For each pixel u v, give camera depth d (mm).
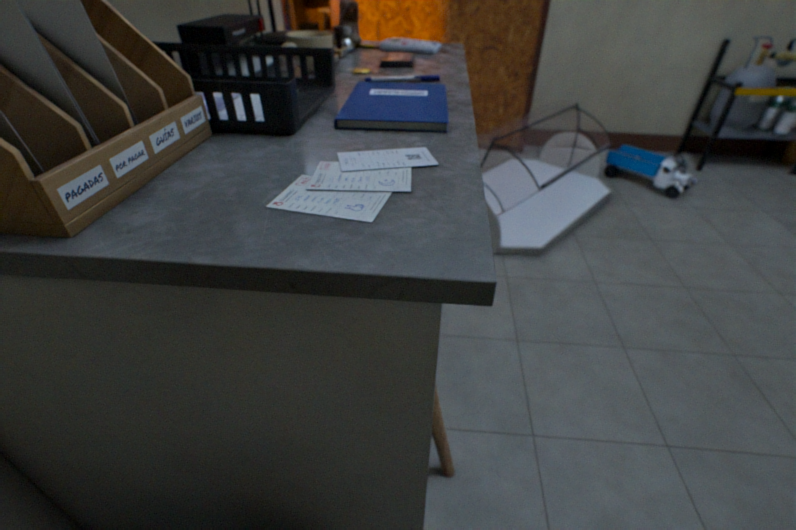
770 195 2171
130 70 437
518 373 1202
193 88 508
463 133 567
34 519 603
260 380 415
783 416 1106
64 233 340
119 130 413
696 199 2119
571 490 938
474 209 395
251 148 508
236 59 723
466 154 506
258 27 835
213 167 461
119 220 366
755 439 1050
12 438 522
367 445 471
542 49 2356
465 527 872
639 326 1367
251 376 412
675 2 2186
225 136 541
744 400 1143
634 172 2224
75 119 364
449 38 2266
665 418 1092
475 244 347
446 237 355
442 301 323
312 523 609
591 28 2279
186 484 565
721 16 2209
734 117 2265
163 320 374
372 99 640
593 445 1027
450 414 1089
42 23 370
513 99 2403
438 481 948
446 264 323
